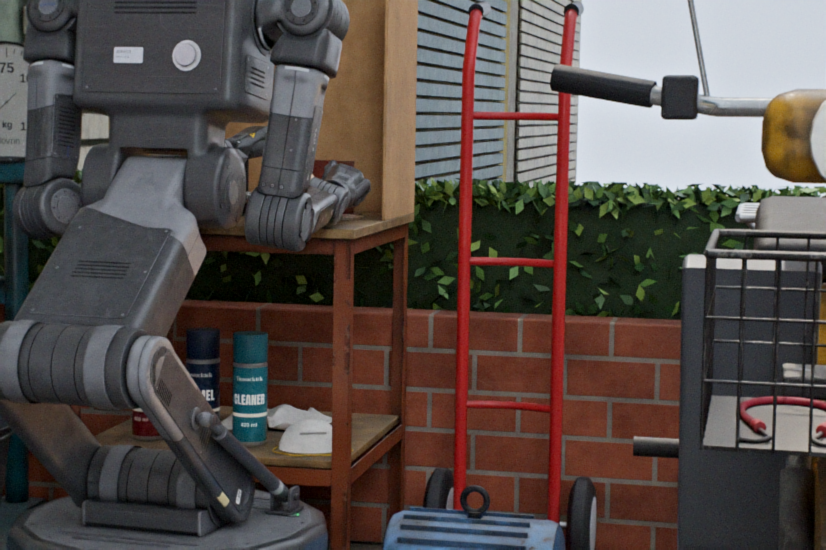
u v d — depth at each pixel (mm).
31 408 2600
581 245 3651
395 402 3554
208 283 3832
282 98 2683
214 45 2653
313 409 3487
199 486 2638
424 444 3615
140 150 2791
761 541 1998
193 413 2537
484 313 3628
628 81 1925
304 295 3789
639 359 3504
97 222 2641
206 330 3227
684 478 1989
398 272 3526
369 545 3646
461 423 3390
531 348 3548
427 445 3614
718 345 1918
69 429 2716
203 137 2684
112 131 2724
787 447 1474
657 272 3624
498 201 3672
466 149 3340
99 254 2580
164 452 2775
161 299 2515
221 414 3525
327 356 3640
